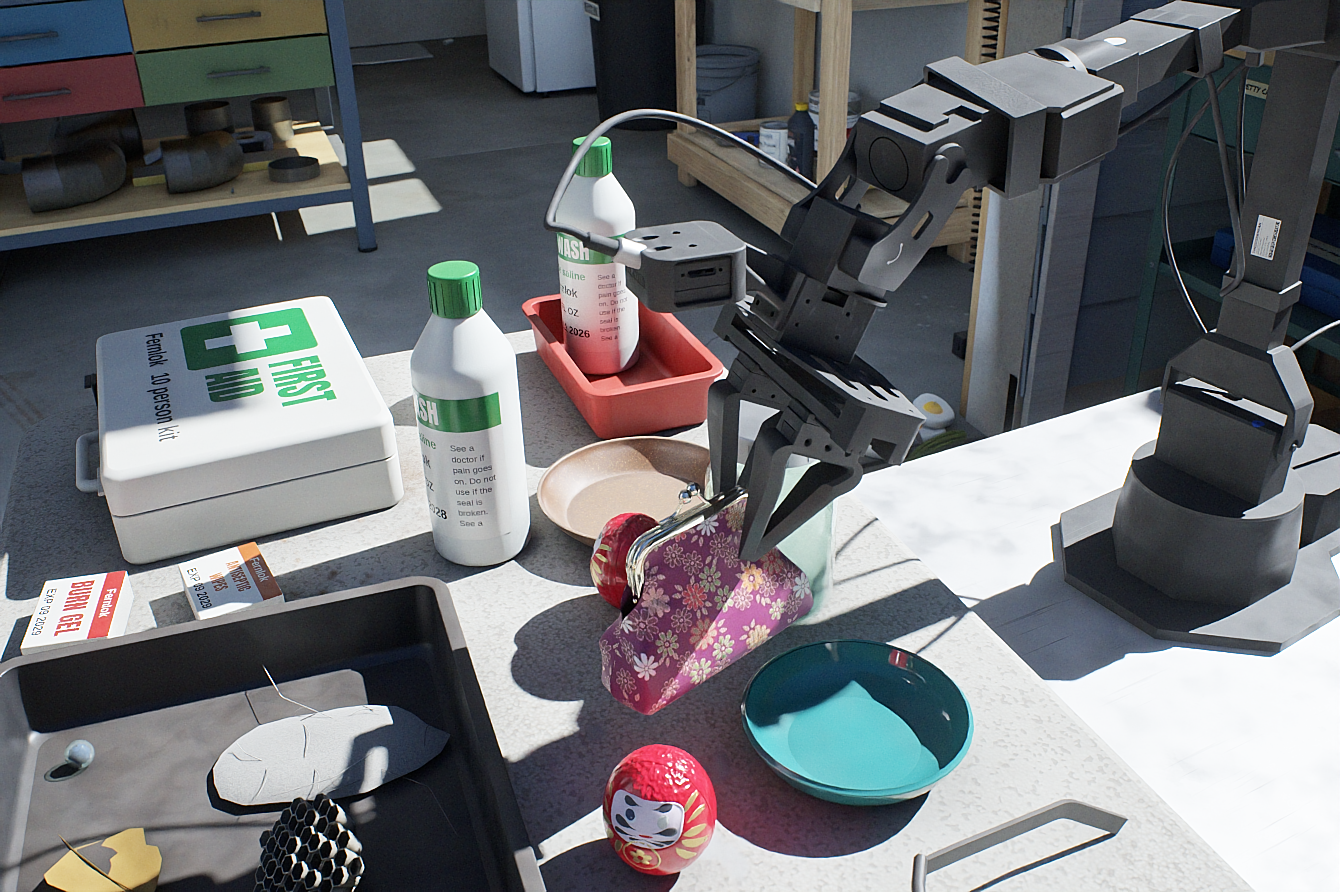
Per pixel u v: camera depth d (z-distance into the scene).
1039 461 1.051
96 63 3.079
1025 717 0.663
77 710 0.662
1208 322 2.444
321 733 0.641
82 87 3.092
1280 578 0.853
